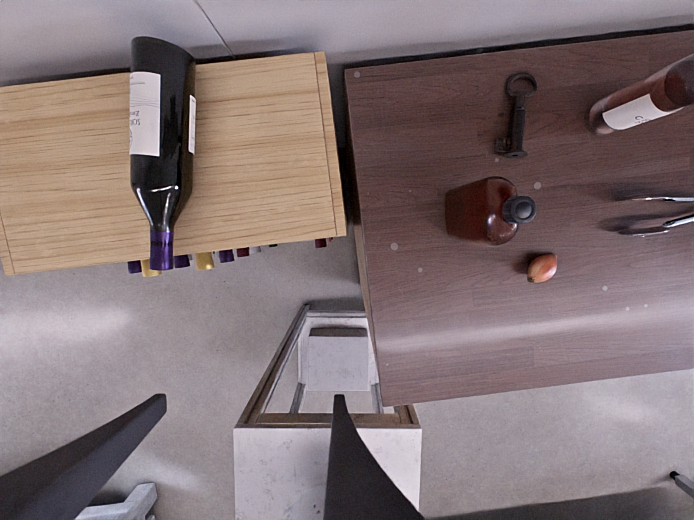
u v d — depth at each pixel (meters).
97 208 0.469
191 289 1.490
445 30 0.500
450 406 1.584
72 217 0.470
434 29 0.493
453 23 0.483
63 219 0.470
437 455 1.611
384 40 0.508
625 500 1.664
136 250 0.477
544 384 0.582
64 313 1.487
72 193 0.466
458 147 0.533
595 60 0.523
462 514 1.650
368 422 0.629
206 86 0.455
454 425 1.596
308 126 0.464
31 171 0.462
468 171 0.538
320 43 0.495
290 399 1.560
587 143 0.537
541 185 0.543
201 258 0.553
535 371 0.579
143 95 0.380
